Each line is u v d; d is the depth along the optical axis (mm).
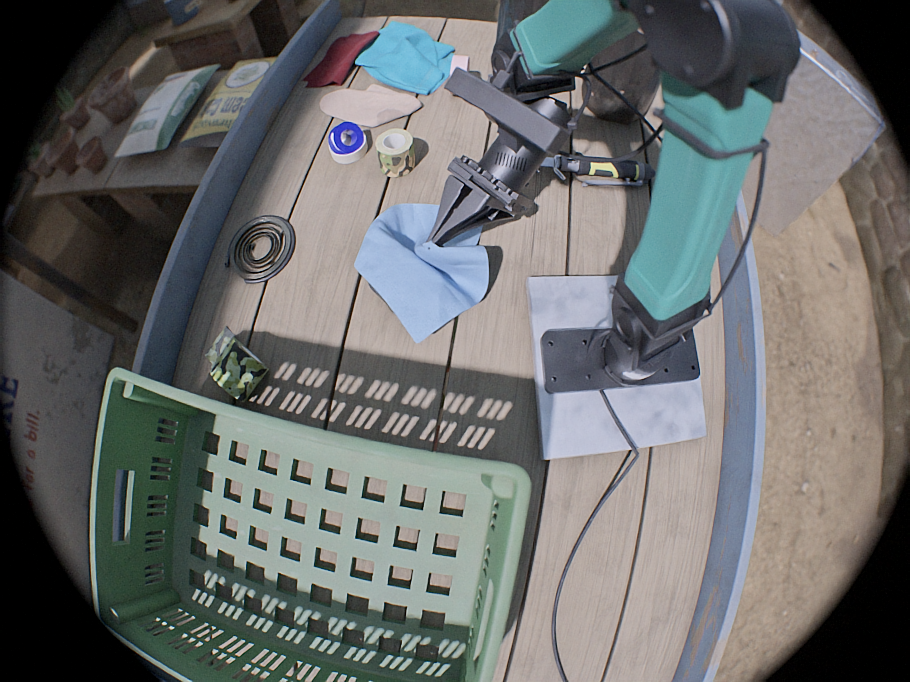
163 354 443
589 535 423
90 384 1105
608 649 370
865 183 1382
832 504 1080
